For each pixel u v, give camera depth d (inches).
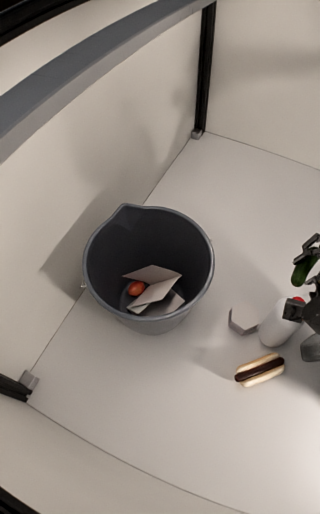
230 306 38.47
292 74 41.05
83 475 15.06
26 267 27.16
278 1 33.34
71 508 8.95
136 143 37.58
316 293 27.22
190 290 37.10
